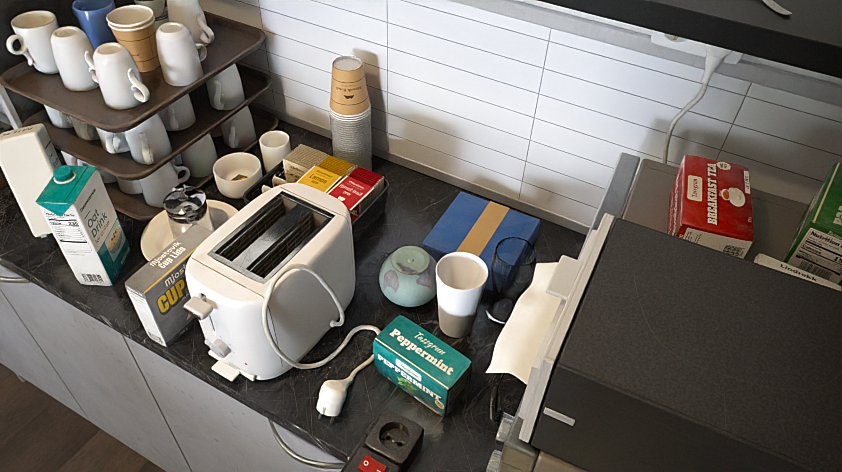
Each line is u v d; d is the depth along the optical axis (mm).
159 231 1152
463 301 942
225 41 1274
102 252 1037
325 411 891
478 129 1181
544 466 570
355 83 1156
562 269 553
